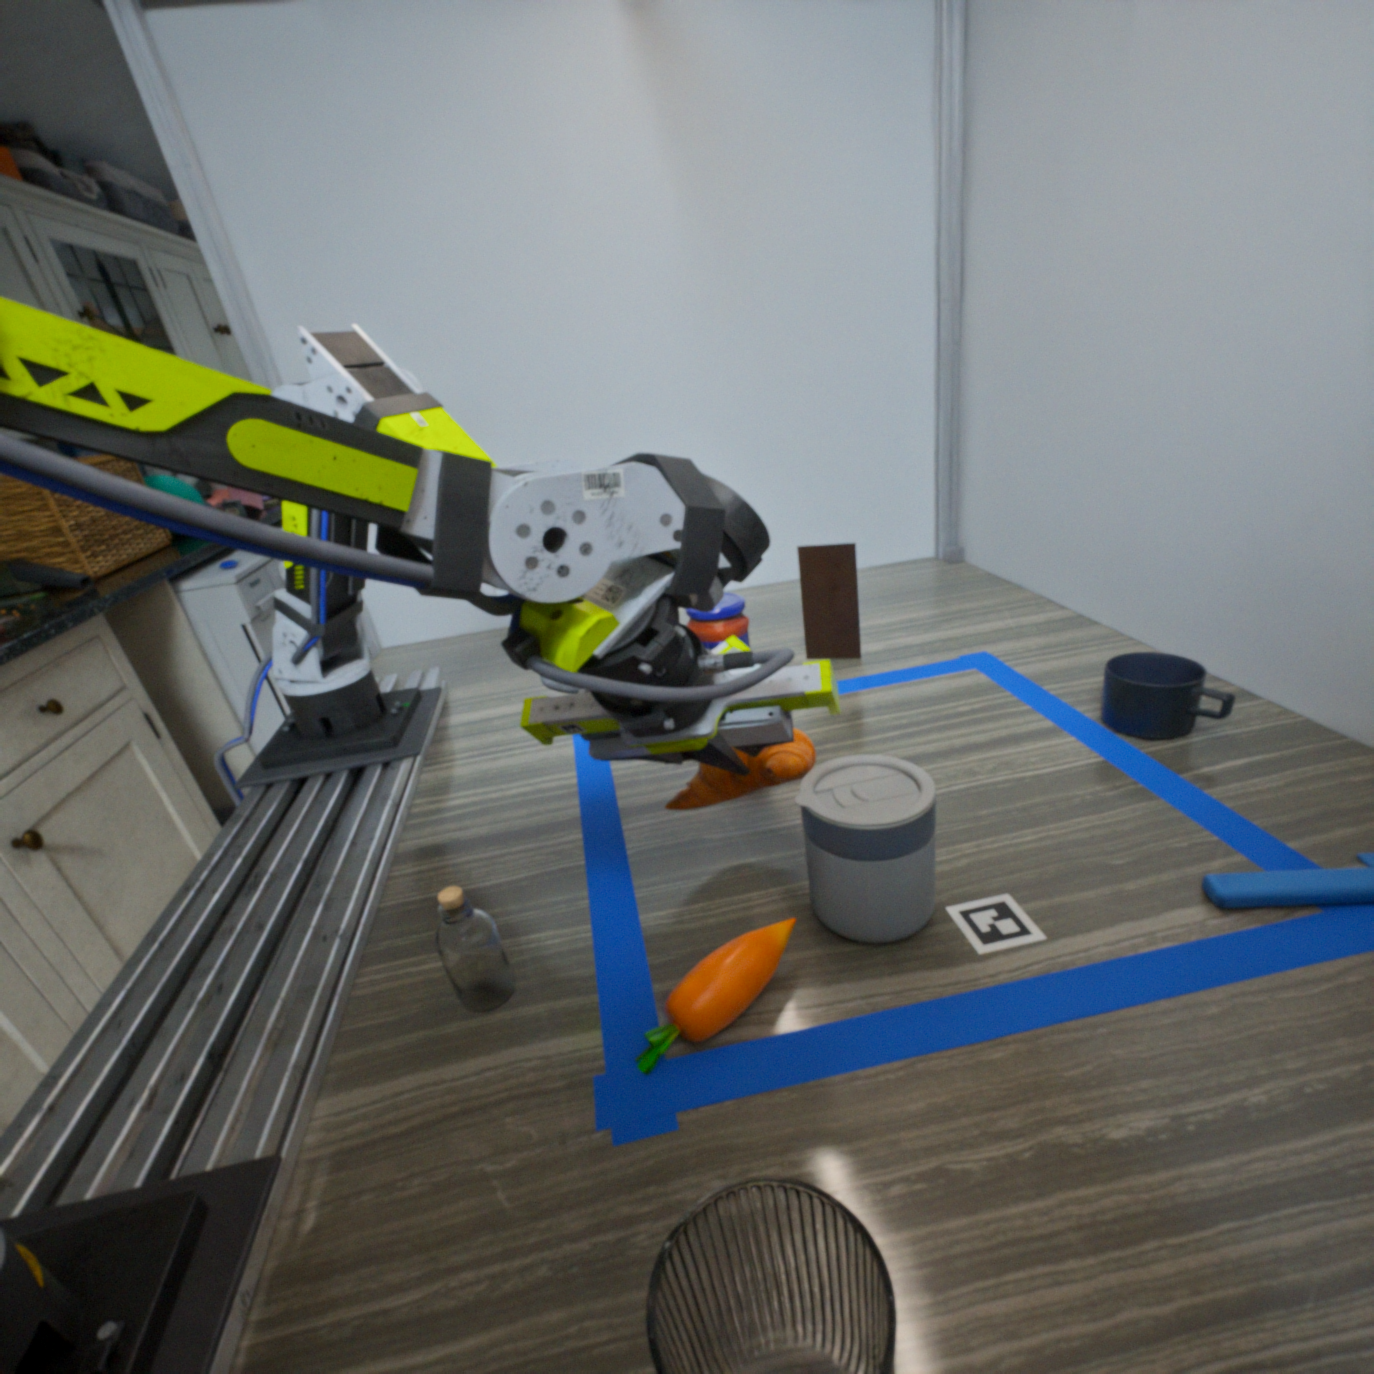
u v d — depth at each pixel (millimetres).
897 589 1240
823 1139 407
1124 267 836
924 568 1329
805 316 1168
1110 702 741
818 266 1141
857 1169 390
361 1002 538
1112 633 975
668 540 330
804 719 856
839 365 1210
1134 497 898
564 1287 356
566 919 593
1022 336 1041
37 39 1855
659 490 320
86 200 2141
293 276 1028
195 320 2745
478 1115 444
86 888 1330
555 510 294
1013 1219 360
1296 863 555
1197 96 705
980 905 553
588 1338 336
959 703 847
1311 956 478
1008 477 1149
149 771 1556
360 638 827
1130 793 657
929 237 1151
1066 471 1011
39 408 199
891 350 1214
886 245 1145
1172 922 517
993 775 707
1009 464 1139
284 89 941
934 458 1304
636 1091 446
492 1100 452
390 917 621
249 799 758
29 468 195
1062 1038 445
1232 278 711
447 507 268
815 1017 480
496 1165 415
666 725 386
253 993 537
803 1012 484
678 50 995
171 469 220
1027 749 742
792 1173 392
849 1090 431
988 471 1200
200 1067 457
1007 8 930
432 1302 357
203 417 220
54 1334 299
